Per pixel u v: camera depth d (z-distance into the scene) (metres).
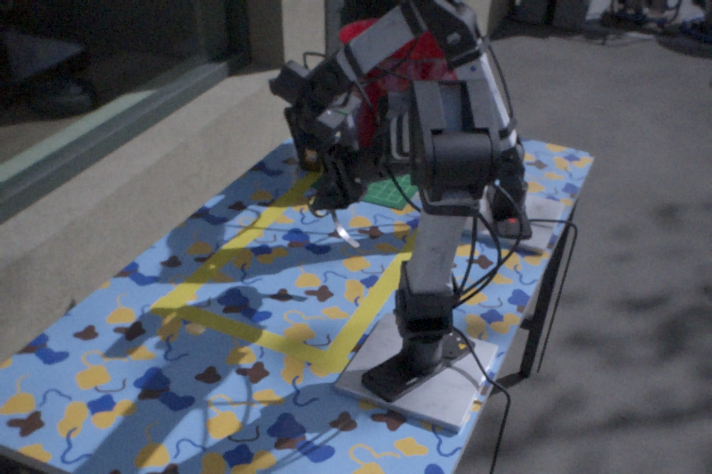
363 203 1.482
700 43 4.760
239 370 1.086
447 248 0.897
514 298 1.264
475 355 1.085
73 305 1.513
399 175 1.101
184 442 0.974
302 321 1.183
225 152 1.923
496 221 1.409
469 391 1.059
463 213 0.836
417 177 0.809
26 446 0.954
